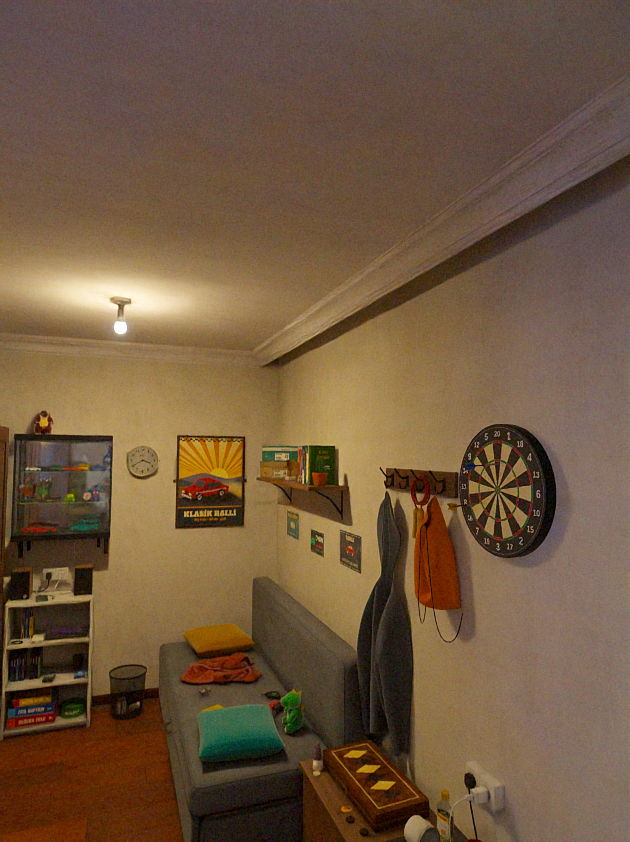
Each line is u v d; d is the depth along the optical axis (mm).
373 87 1207
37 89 1224
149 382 4192
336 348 3358
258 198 1739
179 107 1283
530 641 1736
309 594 3702
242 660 3630
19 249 2201
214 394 4359
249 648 3962
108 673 4001
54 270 2453
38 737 3511
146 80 1191
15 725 3519
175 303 2981
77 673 3702
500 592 1877
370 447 2871
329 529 3388
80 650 3919
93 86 1212
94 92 1232
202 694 3176
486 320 1988
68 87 1216
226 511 4342
